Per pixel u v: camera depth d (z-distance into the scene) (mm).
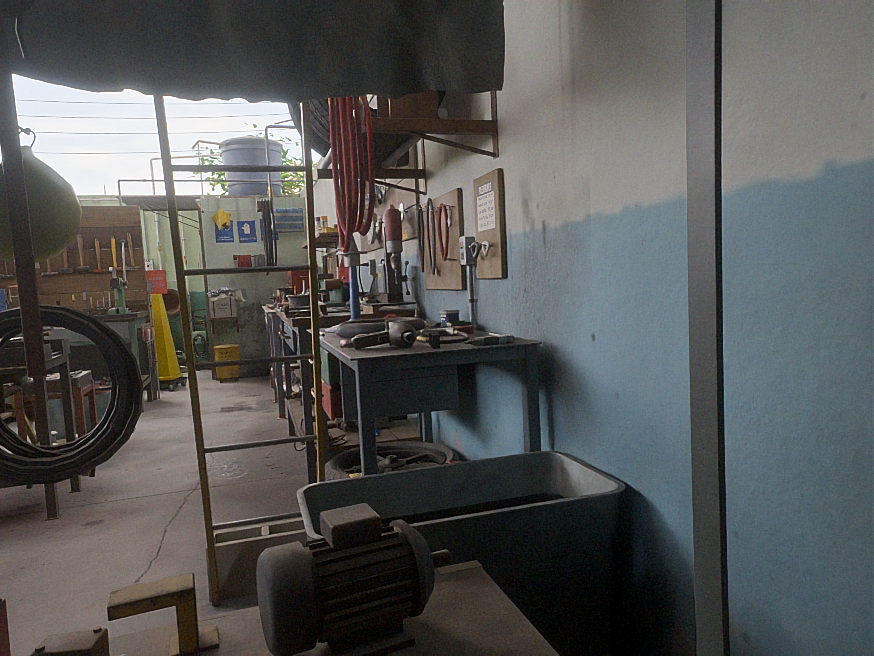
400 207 3189
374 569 1006
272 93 1489
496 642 1013
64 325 1236
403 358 1723
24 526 2960
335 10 1494
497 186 2066
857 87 891
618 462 1536
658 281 1335
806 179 977
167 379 6754
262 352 7469
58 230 1259
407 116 2005
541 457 1786
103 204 8221
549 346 1841
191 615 1023
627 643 1564
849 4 895
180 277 1725
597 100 1508
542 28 1743
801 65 973
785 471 1056
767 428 1085
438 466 1703
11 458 1239
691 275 597
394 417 3366
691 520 1294
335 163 1822
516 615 1089
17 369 2950
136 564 2469
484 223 2198
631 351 1448
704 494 603
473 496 1729
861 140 890
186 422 5078
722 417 622
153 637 1086
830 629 1001
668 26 1252
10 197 1183
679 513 1329
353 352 1802
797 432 1027
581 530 1435
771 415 1075
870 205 884
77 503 3240
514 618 1080
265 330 7462
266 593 954
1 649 962
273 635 934
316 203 7103
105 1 1357
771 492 1088
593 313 1594
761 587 1129
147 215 8377
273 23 1481
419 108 2015
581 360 1669
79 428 3697
